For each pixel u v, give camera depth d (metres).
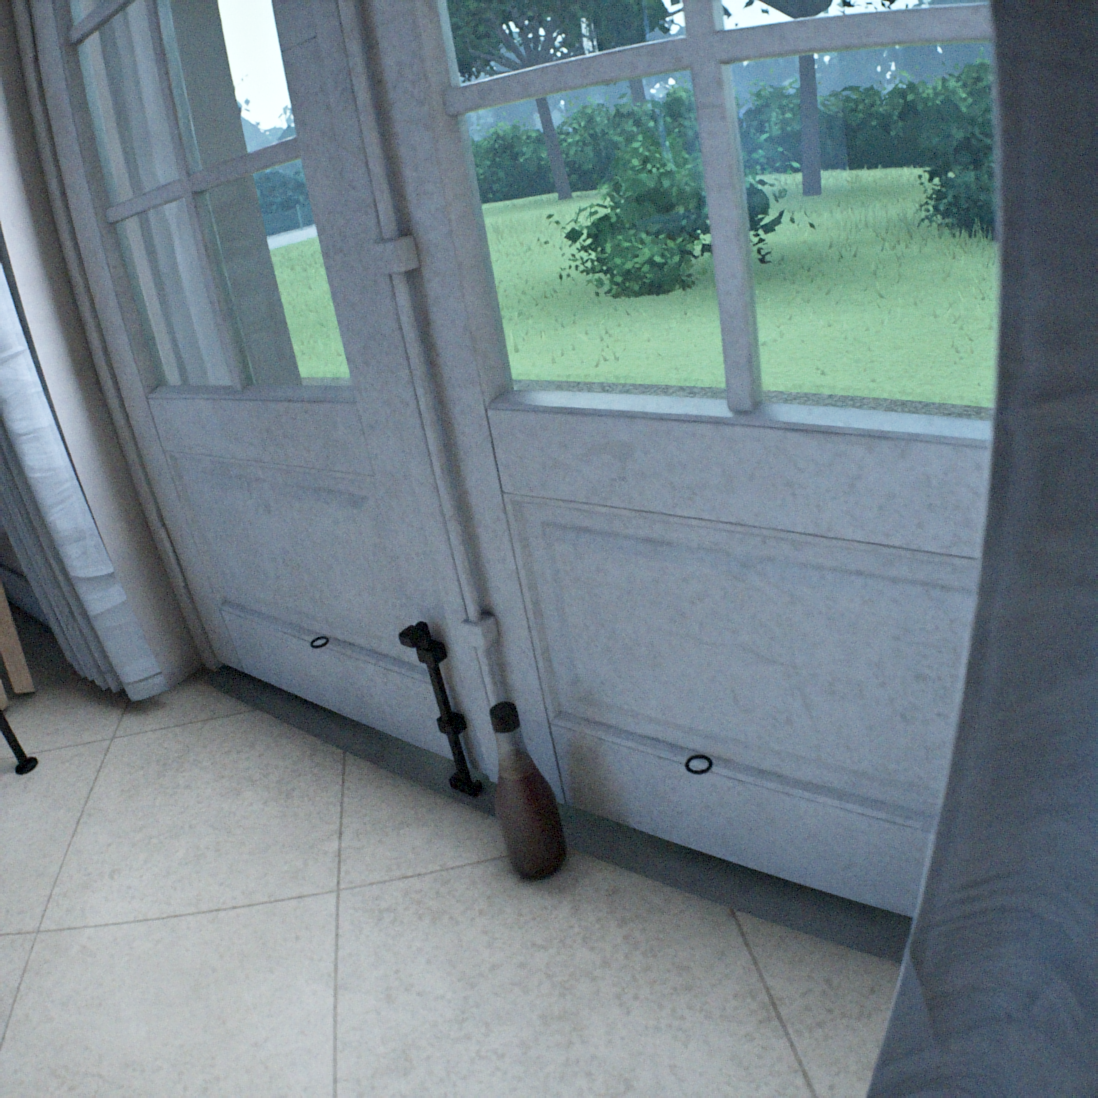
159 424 1.066
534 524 0.748
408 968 0.752
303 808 0.987
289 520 0.979
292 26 0.623
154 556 1.235
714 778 0.750
